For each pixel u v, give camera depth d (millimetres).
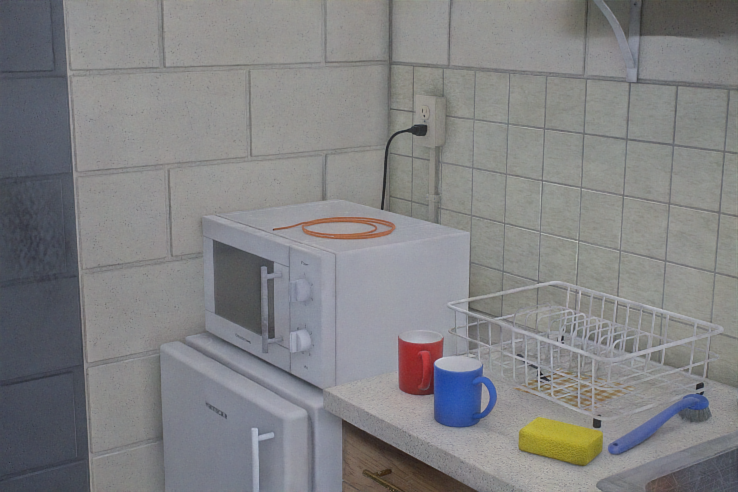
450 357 1769
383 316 2045
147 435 2389
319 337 1976
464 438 1681
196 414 2210
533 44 2208
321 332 1969
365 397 1854
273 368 2151
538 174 2243
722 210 1891
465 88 2392
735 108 1844
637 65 1995
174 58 2265
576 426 1640
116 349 2307
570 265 2201
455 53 2404
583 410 1733
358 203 2619
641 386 1915
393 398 1850
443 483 1712
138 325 2327
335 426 1985
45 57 2104
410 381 1858
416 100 2478
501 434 1698
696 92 1903
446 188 2488
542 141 2221
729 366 1921
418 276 2079
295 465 1946
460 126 2421
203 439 2198
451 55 2423
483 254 2413
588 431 1621
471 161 2406
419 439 1684
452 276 2132
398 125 2603
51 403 2241
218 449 2148
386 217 2281
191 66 2293
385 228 2169
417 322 2099
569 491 1501
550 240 2238
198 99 2315
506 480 1534
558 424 1647
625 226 2072
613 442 1634
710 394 1879
